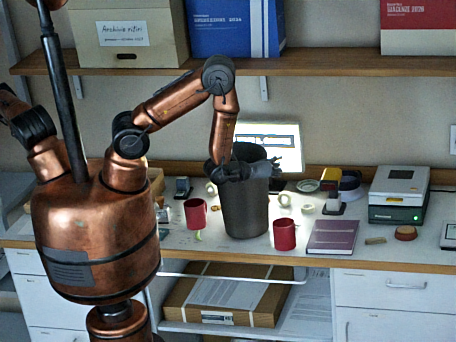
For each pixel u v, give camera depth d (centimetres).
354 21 323.4
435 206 336.6
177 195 358.3
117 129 259.1
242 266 374.3
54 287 285.8
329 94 342.0
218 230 336.1
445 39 308.1
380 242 316.9
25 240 343.3
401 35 311.6
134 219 273.2
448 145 341.6
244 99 352.3
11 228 352.6
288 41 334.1
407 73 303.9
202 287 363.1
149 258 284.7
